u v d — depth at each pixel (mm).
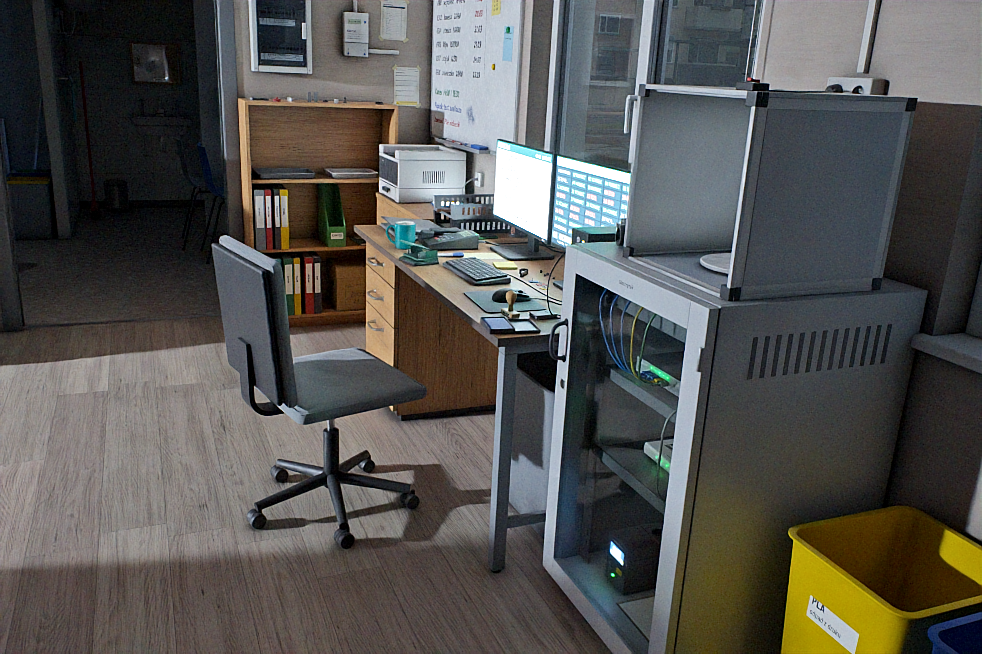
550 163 2851
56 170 6233
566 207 2777
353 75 4574
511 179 3188
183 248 6226
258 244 4352
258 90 4410
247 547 2516
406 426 3402
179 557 2451
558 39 3539
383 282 3396
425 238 3254
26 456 3008
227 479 2911
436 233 3276
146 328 4443
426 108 4784
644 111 1900
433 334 3379
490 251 3213
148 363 3950
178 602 2252
